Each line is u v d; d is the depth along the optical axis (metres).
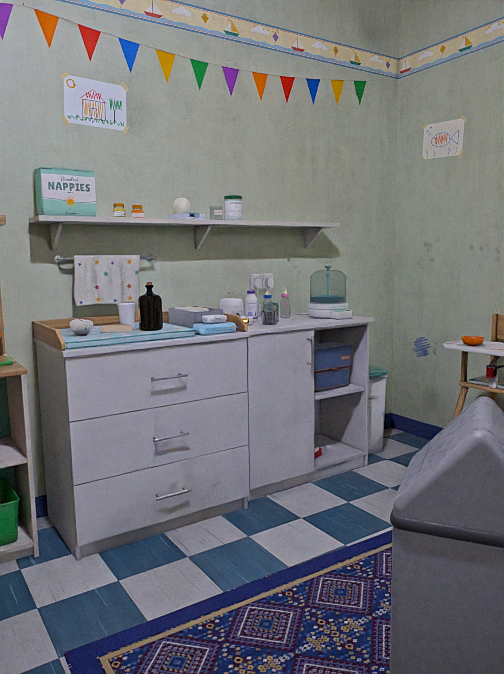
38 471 2.654
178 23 2.794
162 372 2.379
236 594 2.030
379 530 2.494
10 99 2.415
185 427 2.470
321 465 3.056
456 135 3.333
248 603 1.980
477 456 1.191
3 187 2.437
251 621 1.882
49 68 2.488
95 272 2.625
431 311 3.605
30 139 2.476
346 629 1.834
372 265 3.718
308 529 2.513
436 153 3.464
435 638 1.284
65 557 2.310
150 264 2.852
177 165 2.874
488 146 3.168
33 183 2.503
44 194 2.394
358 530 2.497
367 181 3.612
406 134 3.647
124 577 2.158
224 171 3.029
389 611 1.922
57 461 2.411
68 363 2.155
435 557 1.258
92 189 2.514
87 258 2.594
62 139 2.551
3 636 1.831
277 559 2.269
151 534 2.471
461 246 3.374
